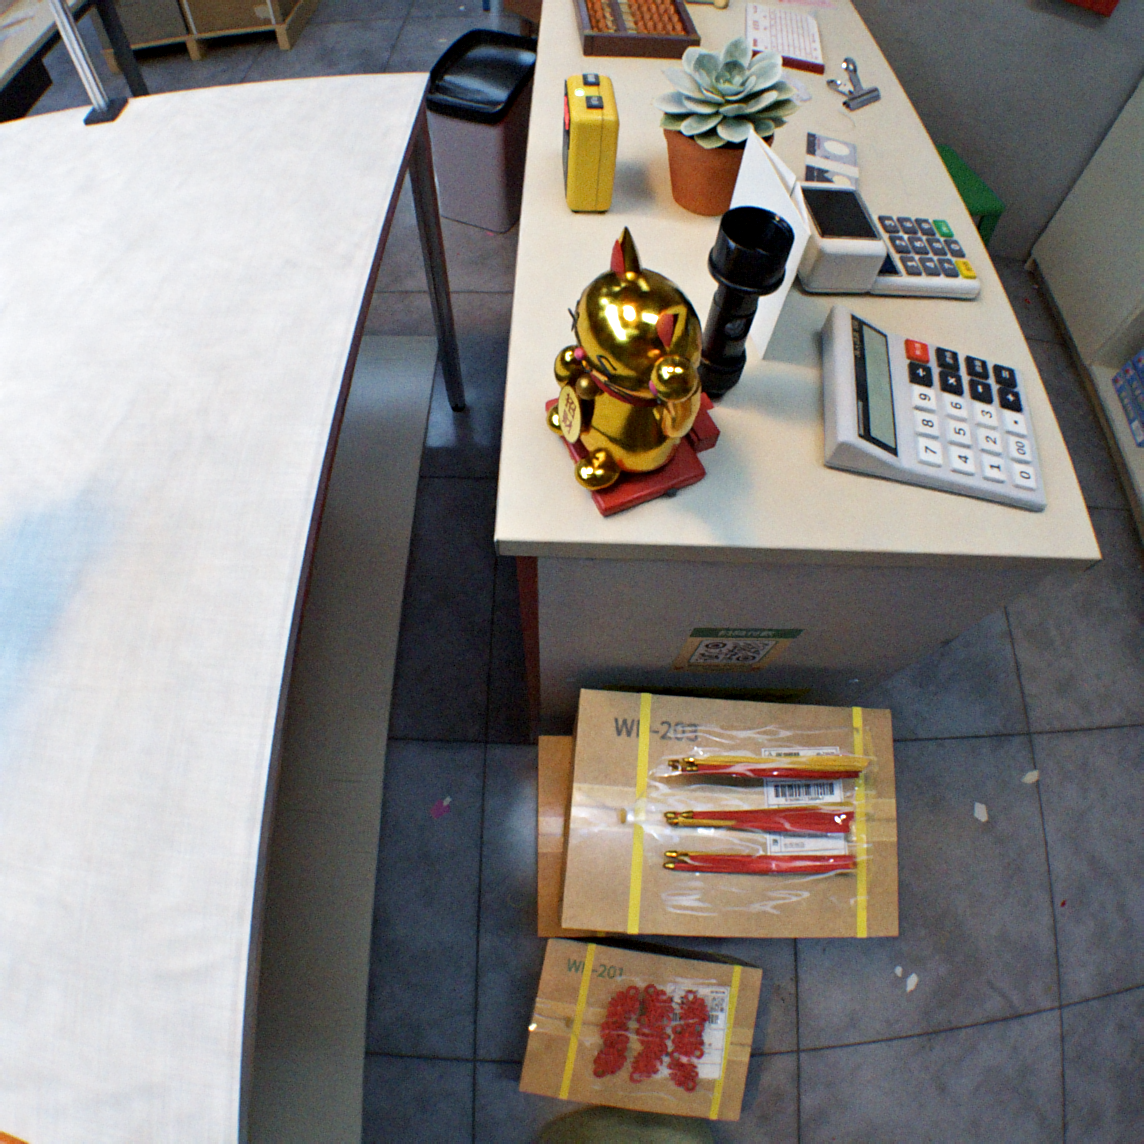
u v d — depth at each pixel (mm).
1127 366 1660
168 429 644
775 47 832
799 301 626
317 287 729
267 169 823
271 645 559
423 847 1257
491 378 1715
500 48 1658
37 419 646
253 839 493
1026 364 614
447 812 1287
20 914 449
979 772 1352
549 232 649
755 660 823
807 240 469
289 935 976
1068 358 1879
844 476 545
